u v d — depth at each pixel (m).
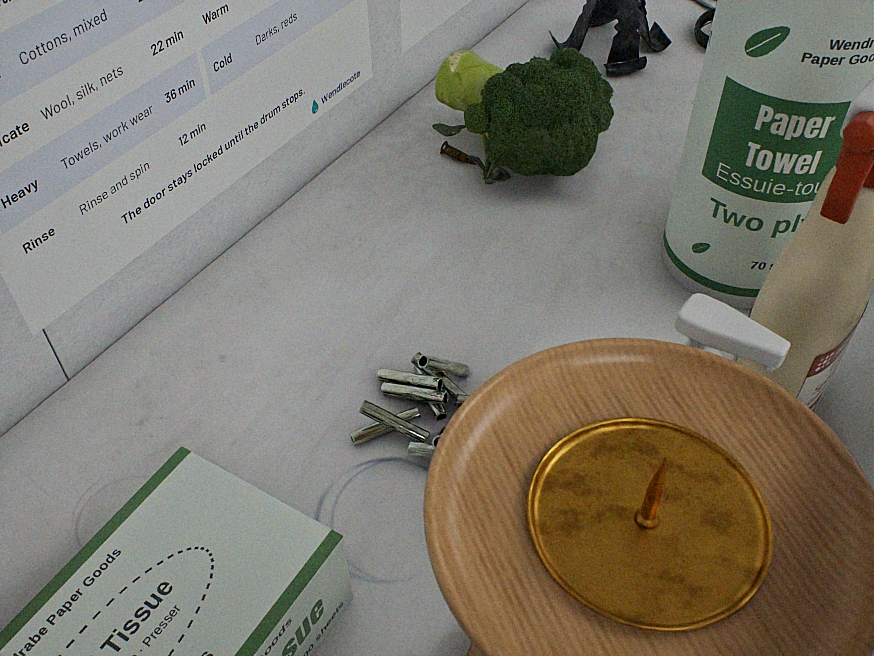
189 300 0.705
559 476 0.346
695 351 0.376
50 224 0.579
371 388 0.640
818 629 0.301
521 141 0.730
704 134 0.619
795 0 0.515
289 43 0.711
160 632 0.436
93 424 0.620
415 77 0.900
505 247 0.744
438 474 0.335
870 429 0.609
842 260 0.488
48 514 0.570
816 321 0.502
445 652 0.504
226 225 0.735
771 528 0.324
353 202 0.788
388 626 0.515
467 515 0.334
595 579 0.315
